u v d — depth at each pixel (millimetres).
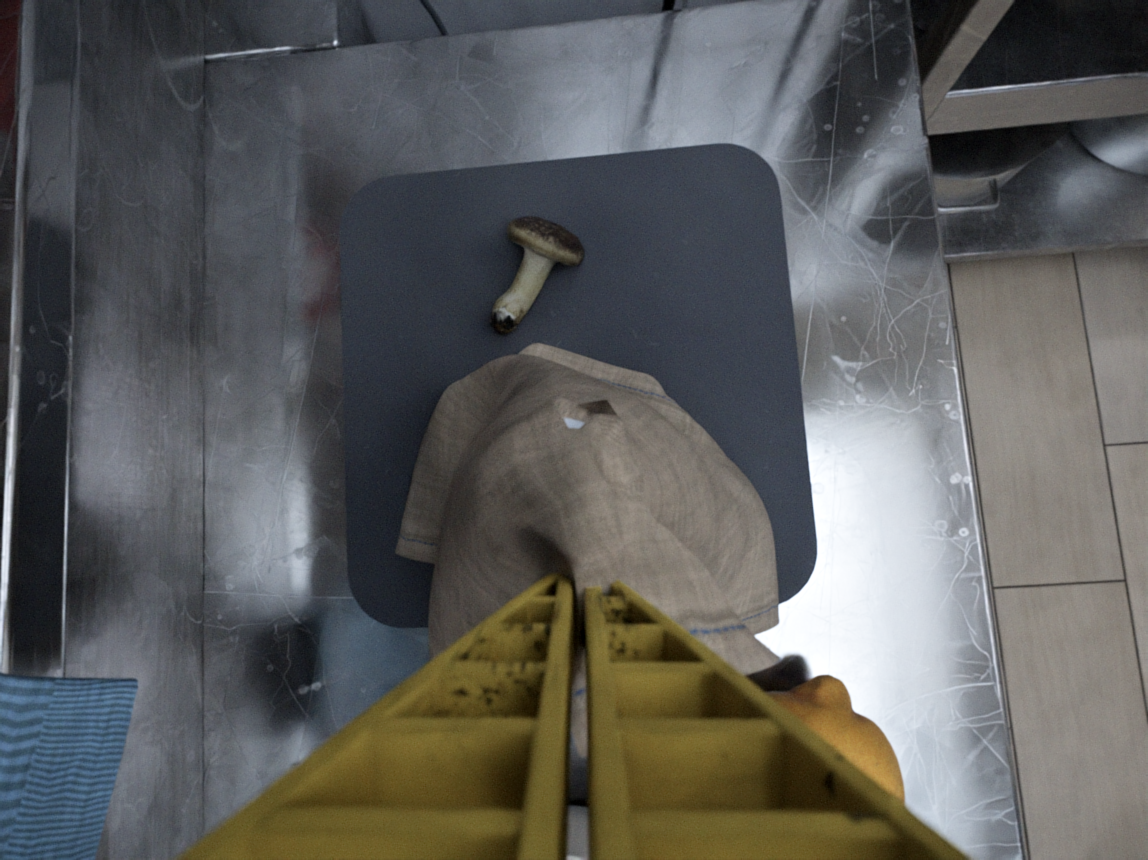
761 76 390
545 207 386
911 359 365
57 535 281
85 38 320
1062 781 1134
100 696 271
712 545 229
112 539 314
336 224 398
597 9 486
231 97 413
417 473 362
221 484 385
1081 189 1087
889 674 347
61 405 288
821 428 364
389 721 66
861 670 348
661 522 168
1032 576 1175
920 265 370
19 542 263
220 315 397
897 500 357
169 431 359
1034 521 1185
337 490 380
